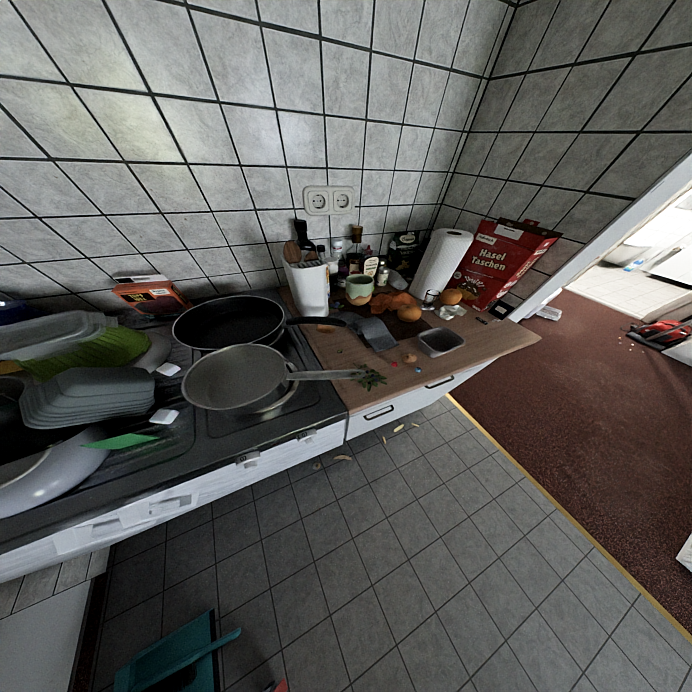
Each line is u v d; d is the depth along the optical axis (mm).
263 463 551
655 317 2077
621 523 932
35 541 315
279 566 783
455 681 632
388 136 508
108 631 663
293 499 932
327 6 335
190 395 335
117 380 332
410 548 837
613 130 377
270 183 494
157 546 804
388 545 840
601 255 2236
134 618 683
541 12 392
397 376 480
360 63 397
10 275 451
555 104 422
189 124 378
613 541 886
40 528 266
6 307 421
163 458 337
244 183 476
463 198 654
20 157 340
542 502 973
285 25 335
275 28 334
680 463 1136
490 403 1346
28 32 269
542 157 468
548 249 519
